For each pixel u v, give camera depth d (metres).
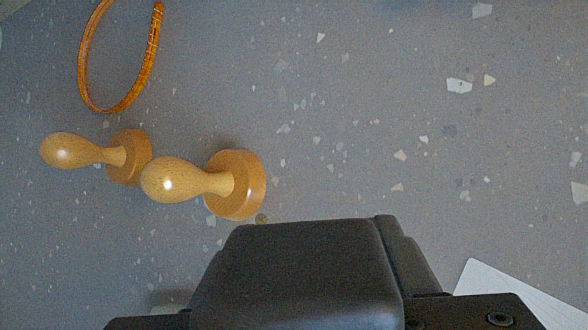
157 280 0.409
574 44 0.231
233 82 0.371
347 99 0.307
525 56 0.244
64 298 0.499
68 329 0.490
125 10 0.470
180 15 0.417
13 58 0.620
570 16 0.233
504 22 0.252
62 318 0.499
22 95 0.596
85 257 0.481
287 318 0.050
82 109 0.506
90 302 0.469
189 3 0.411
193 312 0.052
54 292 0.513
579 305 0.222
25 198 0.570
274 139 0.342
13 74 0.617
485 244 0.249
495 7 0.255
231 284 0.056
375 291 0.052
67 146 0.373
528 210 0.238
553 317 0.227
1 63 0.642
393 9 0.292
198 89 0.396
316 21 0.327
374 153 0.292
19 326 0.555
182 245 0.393
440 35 0.272
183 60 0.410
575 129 0.228
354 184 0.299
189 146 0.397
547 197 0.233
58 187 0.524
